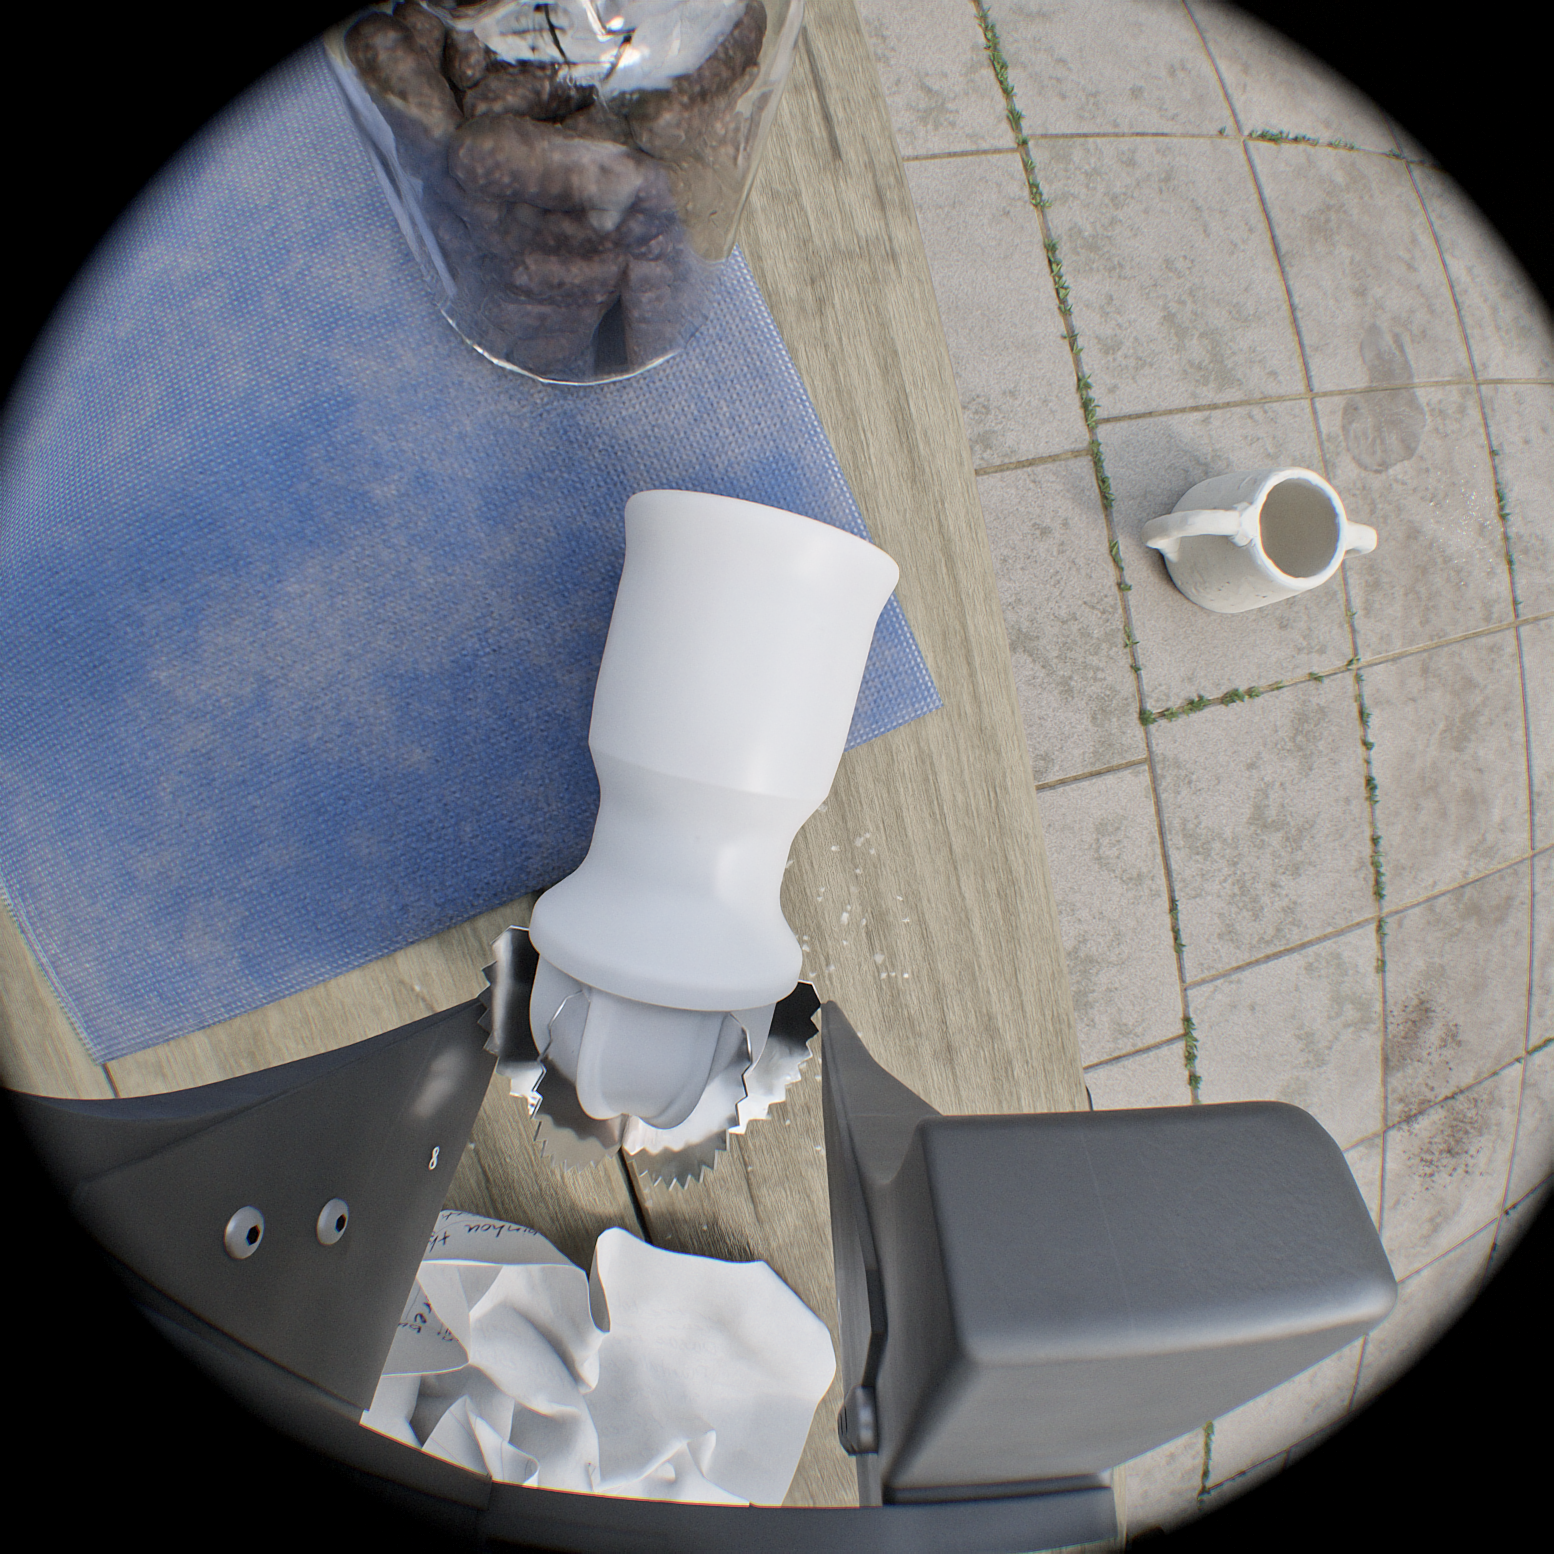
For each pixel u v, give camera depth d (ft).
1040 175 3.293
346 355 0.471
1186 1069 3.839
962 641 0.557
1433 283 3.629
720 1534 0.171
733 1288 0.547
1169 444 3.502
